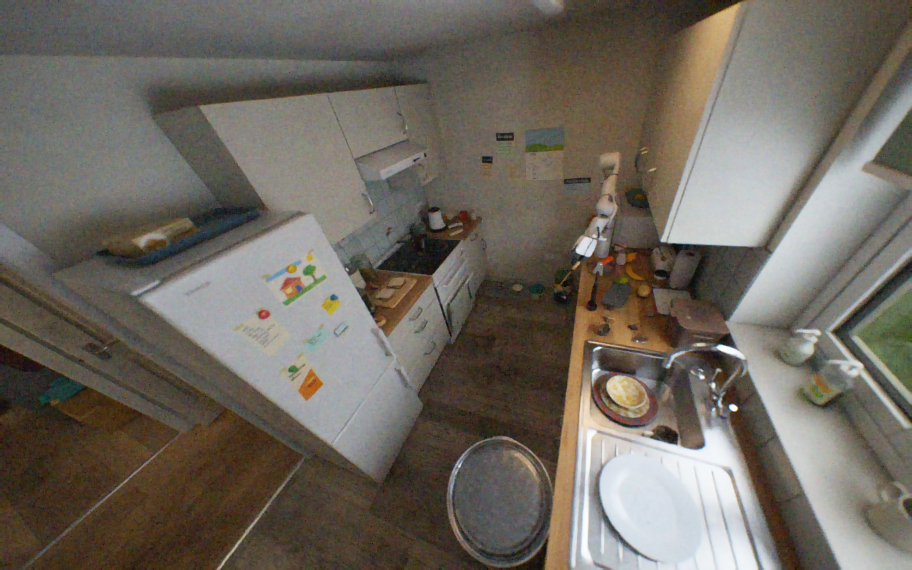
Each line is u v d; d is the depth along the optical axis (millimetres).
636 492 831
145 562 1543
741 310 1090
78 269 860
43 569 1581
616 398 1216
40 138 841
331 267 1148
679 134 1000
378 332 1396
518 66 1886
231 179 1123
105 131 950
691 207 960
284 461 1893
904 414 693
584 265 1838
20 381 2077
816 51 656
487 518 1020
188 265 775
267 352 944
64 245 901
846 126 708
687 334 1131
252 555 1503
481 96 2082
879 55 629
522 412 1945
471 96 2105
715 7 1440
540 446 1750
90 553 1613
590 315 1459
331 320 1178
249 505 1703
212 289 783
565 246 2668
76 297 926
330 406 1226
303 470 1828
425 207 2857
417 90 2020
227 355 835
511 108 2064
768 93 726
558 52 1768
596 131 1974
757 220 918
